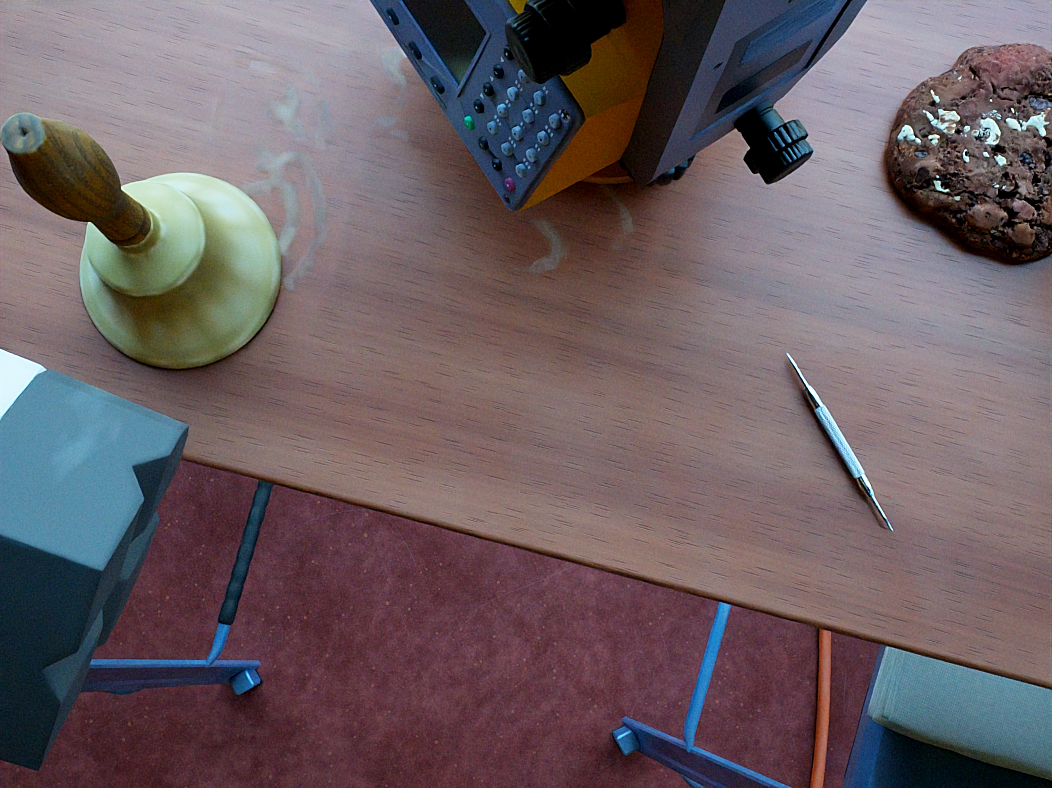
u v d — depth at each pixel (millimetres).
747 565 468
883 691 757
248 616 1509
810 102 496
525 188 398
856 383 479
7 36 493
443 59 405
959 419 478
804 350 481
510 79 377
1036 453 476
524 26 329
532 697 1501
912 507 472
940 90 483
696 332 481
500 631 1512
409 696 1498
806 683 1510
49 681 66
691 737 1162
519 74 369
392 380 476
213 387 474
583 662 1508
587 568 1525
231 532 1523
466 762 1488
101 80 491
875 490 473
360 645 1506
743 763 1494
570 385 477
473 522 468
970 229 479
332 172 488
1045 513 473
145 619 1506
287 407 473
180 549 1519
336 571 1519
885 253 487
